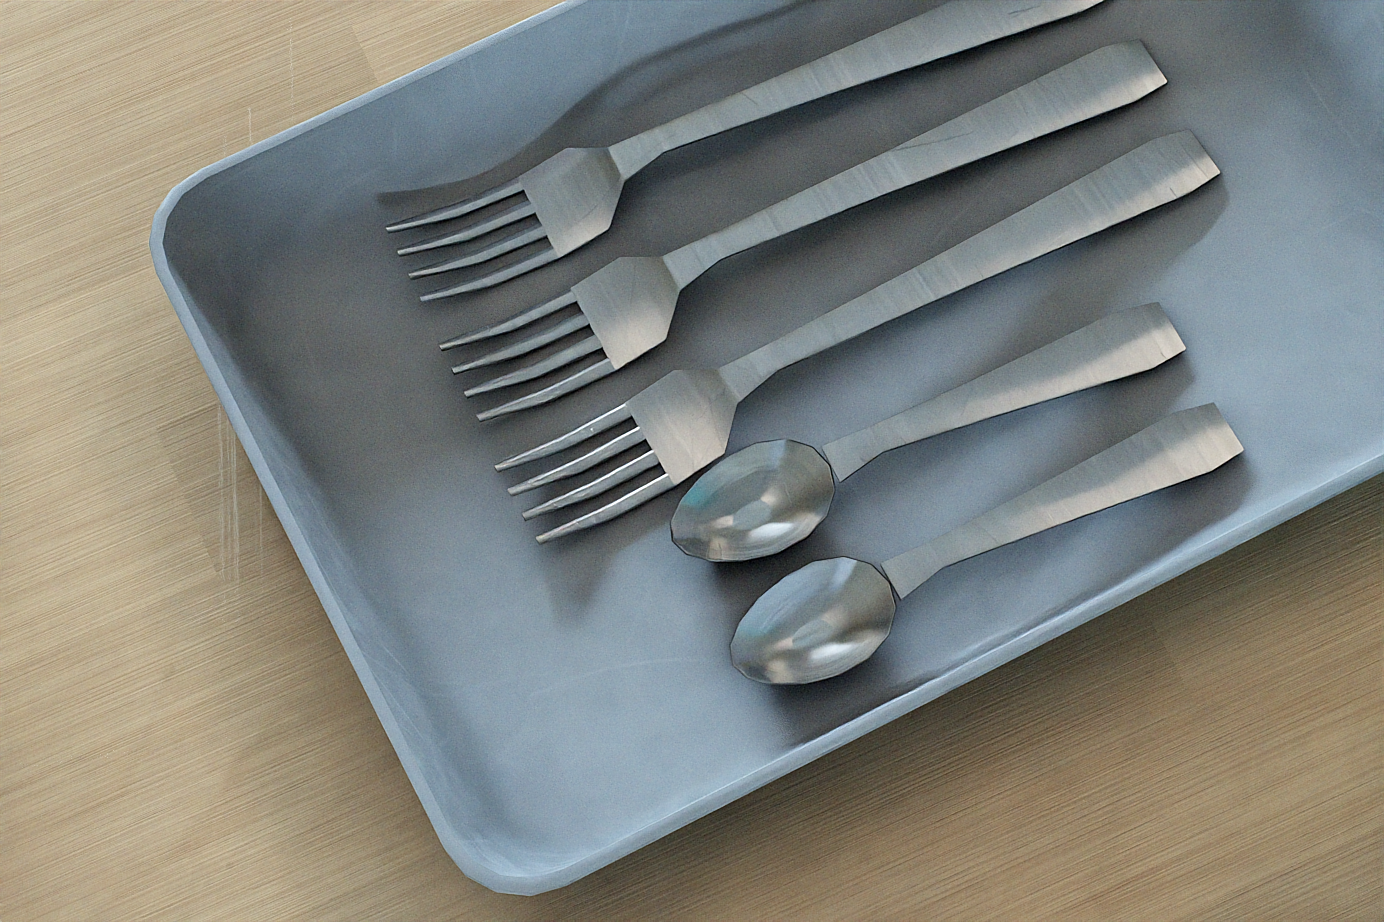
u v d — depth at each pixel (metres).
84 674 0.770
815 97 0.806
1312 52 0.816
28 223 0.818
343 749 0.760
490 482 0.781
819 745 0.715
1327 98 0.814
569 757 0.753
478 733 0.757
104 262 0.813
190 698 0.767
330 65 0.832
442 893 0.746
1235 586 0.768
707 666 0.761
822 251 0.802
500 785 0.751
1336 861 0.741
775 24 0.824
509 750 0.755
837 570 0.760
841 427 0.784
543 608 0.768
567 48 0.799
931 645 0.761
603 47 0.804
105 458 0.792
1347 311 0.791
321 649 0.770
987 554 0.769
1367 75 0.802
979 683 0.761
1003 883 0.742
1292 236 0.799
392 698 0.729
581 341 0.792
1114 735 0.755
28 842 0.754
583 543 0.774
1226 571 0.770
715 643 0.763
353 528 0.777
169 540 0.783
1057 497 0.763
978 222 0.804
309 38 0.836
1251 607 0.766
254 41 0.836
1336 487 0.734
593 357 0.793
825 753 0.716
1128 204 0.798
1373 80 0.800
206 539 0.782
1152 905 0.739
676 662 0.762
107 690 0.768
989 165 0.810
